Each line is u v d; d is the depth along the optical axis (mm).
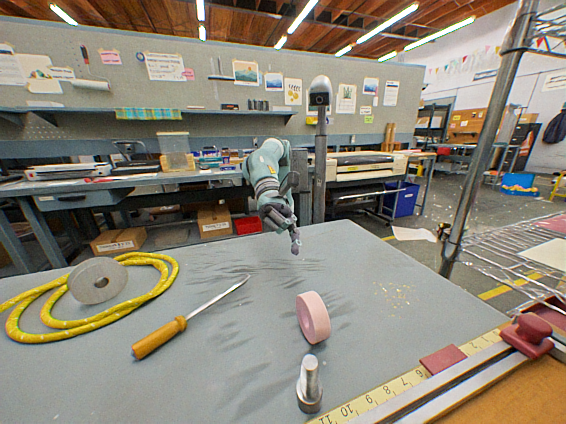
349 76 2604
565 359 264
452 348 274
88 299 378
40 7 5895
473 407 228
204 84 2044
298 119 2475
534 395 237
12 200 1339
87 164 1595
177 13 6588
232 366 284
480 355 265
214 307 381
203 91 2061
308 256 533
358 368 279
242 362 289
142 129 1998
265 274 468
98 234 2150
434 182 5188
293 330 334
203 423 229
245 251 561
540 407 227
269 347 308
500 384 248
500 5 6110
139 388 261
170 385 264
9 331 329
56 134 1806
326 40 8182
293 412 236
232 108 2013
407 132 3092
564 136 5547
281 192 416
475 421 217
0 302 402
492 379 240
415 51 9051
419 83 2875
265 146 561
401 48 9232
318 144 866
